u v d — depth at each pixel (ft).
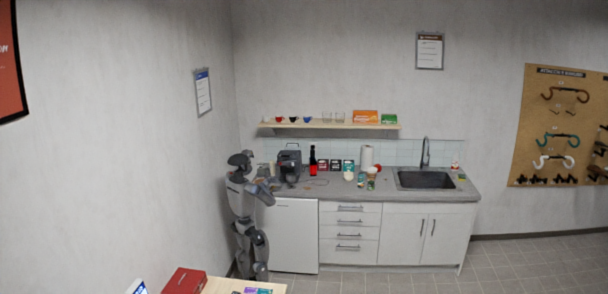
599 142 8.412
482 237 10.521
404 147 9.856
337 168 9.805
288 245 9.223
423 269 9.312
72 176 3.741
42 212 3.196
